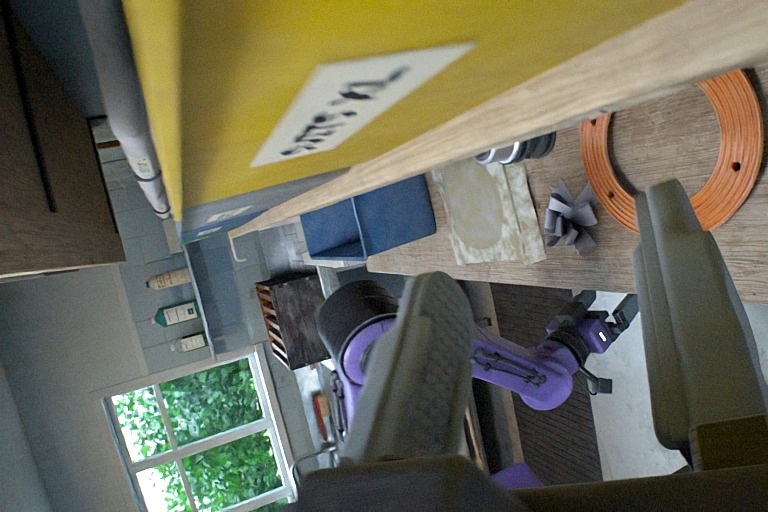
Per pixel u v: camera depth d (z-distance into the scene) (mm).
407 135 279
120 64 366
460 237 1088
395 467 66
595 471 2263
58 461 2545
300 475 3049
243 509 2991
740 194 524
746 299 565
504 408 2883
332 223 1624
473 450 2880
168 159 129
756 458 66
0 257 433
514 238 921
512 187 892
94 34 363
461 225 1067
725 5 133
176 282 2624
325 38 94
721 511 57
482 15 105
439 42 117
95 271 2600
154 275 2607
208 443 2907
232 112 128
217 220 661
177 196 206
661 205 113
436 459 63
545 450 2592
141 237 2679
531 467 2758
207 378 3683
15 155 559
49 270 618
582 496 69
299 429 3041
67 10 753
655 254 105
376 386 134
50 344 2524
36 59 807
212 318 2833
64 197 785
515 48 142
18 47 690
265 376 2938
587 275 796
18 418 2444
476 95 207
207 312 2822
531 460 2740
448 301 162
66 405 2557
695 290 92
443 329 153
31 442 2494
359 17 88
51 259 611
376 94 152
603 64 176
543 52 157
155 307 2715
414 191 1184
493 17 108
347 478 70
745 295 565
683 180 603
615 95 176
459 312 165
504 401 2864
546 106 207
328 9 81
